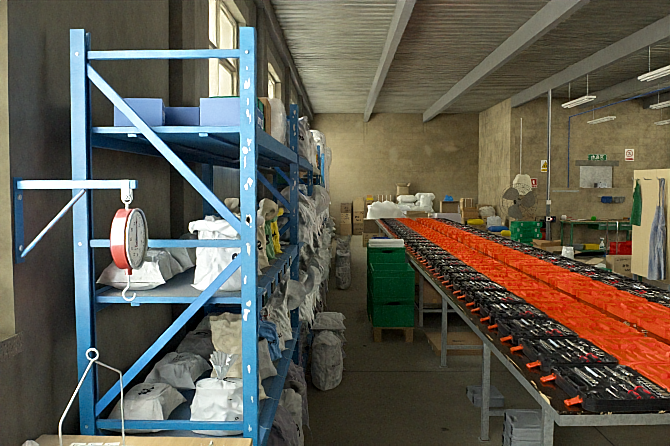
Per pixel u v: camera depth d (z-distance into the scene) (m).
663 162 15.968
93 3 2.433
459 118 19.627
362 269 11.564
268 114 3.224
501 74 12.674
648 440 3.728
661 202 7.054
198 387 2.251
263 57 7.178
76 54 1.997
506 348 3.049
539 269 5.606
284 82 10.696
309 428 3.684
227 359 2.345
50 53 2.073
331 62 11.509
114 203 2.688
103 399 2.086
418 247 7.683
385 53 9.769
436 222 12.820
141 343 3.051
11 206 1.831
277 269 2.797
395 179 19.757
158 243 2.052
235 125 2.124
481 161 19.295
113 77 2.665
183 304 3.610
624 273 8.723
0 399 1.759
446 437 3.825
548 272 5.411
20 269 1.884
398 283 6.159
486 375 3.742
